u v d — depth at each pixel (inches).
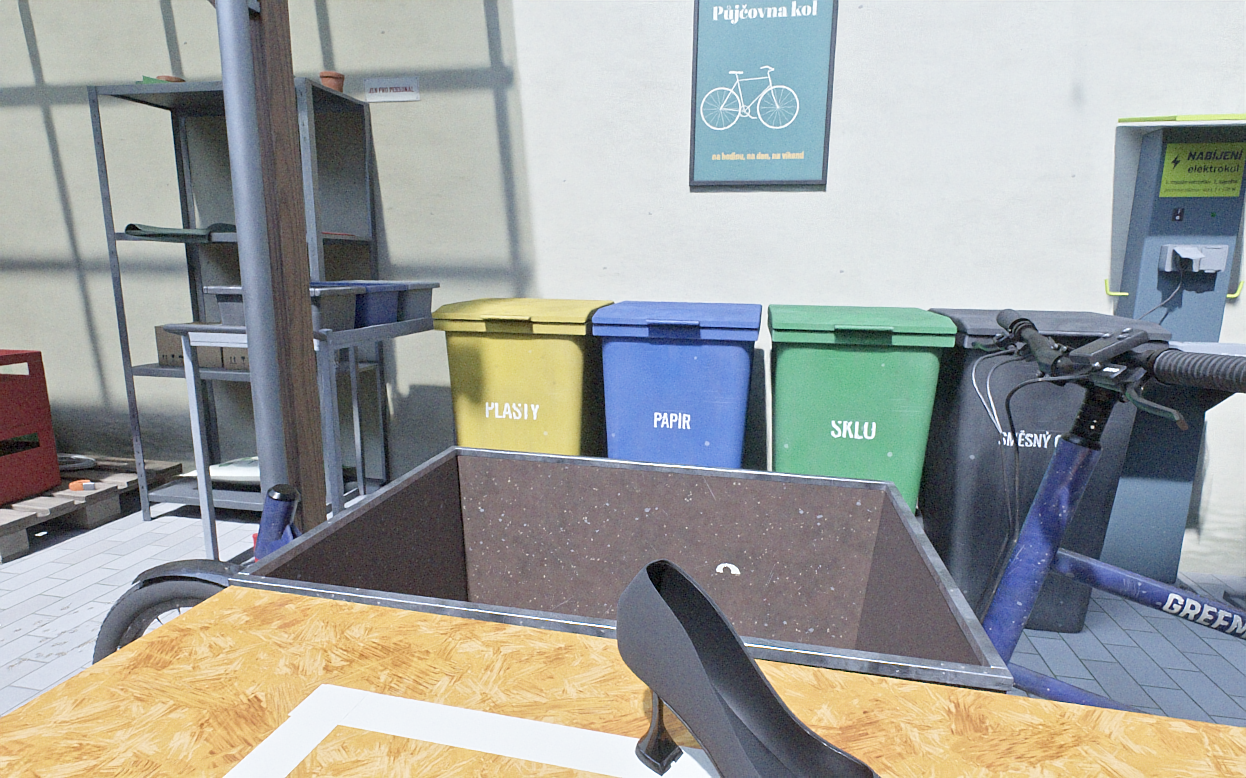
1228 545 95.91
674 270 103.39
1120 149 89.54
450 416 114.95
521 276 108.09
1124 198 90.49
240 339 72.50
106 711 19.84
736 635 17.32
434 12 103.03
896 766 18.06
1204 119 75.37
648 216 102.63
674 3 96.48
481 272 109.22
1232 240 84.03
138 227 100.12
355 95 107.75
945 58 91.40
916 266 96.87
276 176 59.79
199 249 118.09
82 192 120.39
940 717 20.05
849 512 49.21
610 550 52.80
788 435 81.29
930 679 26.27
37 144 120.32
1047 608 80.31
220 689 20.92
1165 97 87.55
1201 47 85.86
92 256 122.45
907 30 91.64
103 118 116.91
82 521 107.28
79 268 123.44
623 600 17.26
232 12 54.32
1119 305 91.17
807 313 80.43
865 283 98.58
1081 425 34.37
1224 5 84.62
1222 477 94.46
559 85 101.55
